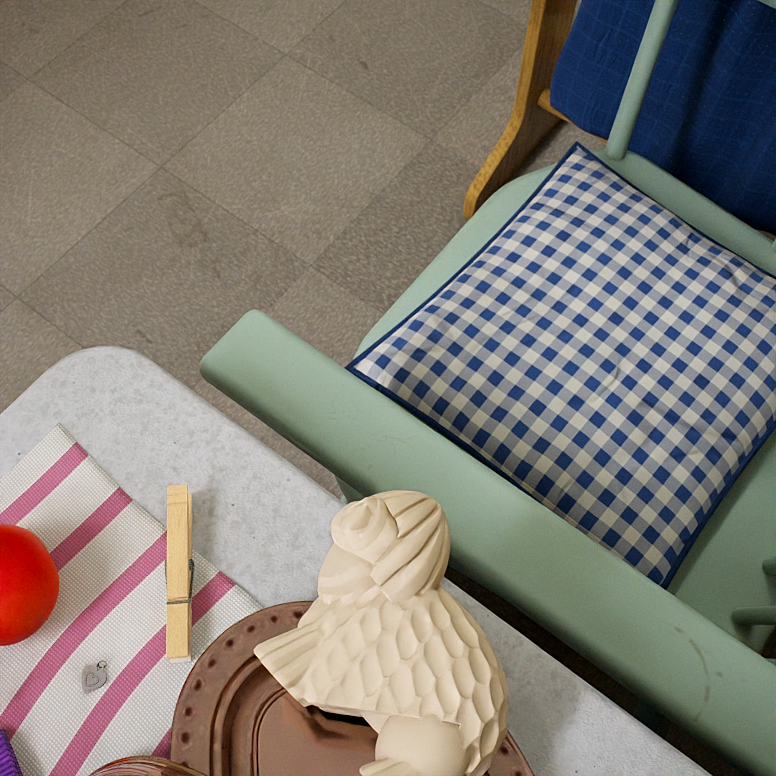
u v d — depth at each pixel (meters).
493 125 1.576
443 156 1.547
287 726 0.443
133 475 0.501
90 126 1.577
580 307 0.845
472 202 1.453
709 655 0.540
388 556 0.399
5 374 1.367
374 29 1.676
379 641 0.391
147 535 0.485
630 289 0.854
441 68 1.634
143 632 0.463
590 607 0.553
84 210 1.499
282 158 1.545
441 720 0.378
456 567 0.823
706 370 0.820
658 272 0.865
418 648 0.390
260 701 0.448
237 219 1.490
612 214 0.900
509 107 1.594
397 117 1.584
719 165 1.139
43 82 1.621
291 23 1.683
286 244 1.469
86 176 1.529
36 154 1.550
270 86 1.616
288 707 0.446
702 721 0.525
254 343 0.633
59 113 1.590
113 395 0.523
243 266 1.450
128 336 1.395
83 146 1.557
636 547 0.767
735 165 1.127
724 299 0.855
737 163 1.122
